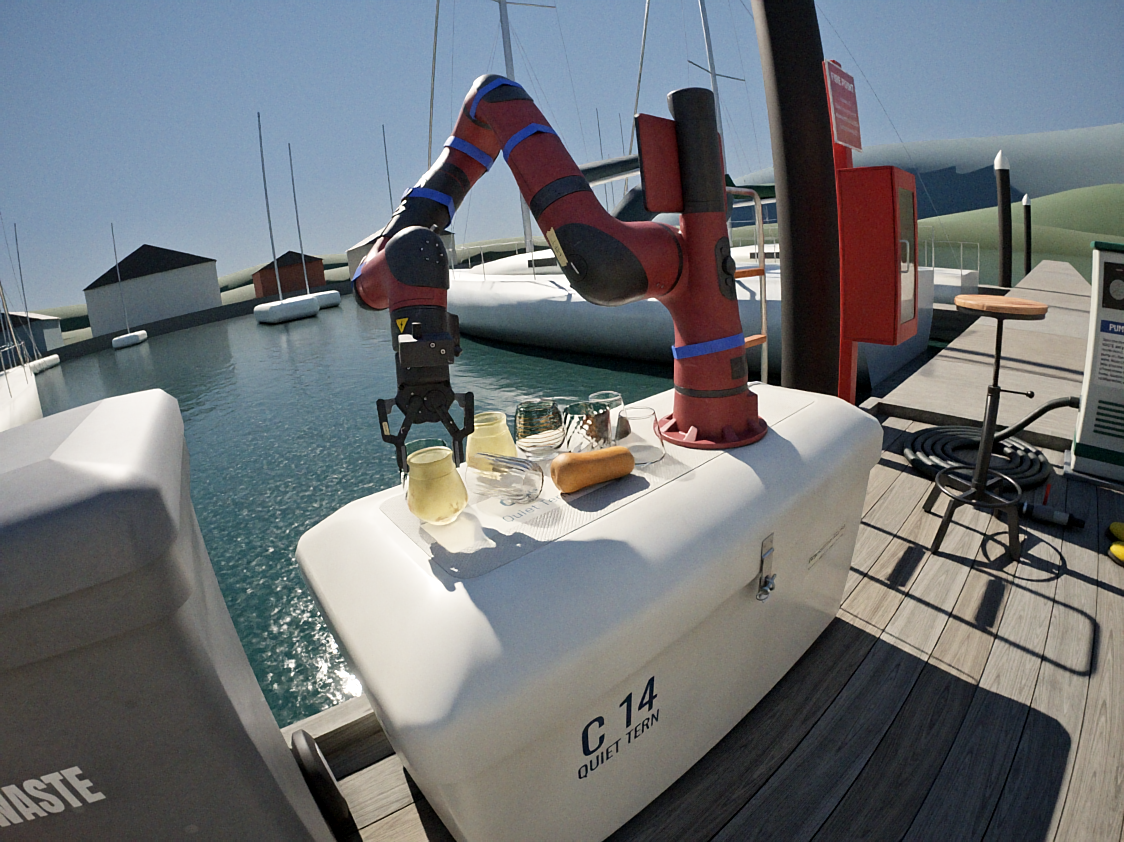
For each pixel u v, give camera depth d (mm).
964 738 758
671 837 742
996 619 1040
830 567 1038
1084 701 691
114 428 375
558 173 775
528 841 591
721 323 852
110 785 274
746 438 866
